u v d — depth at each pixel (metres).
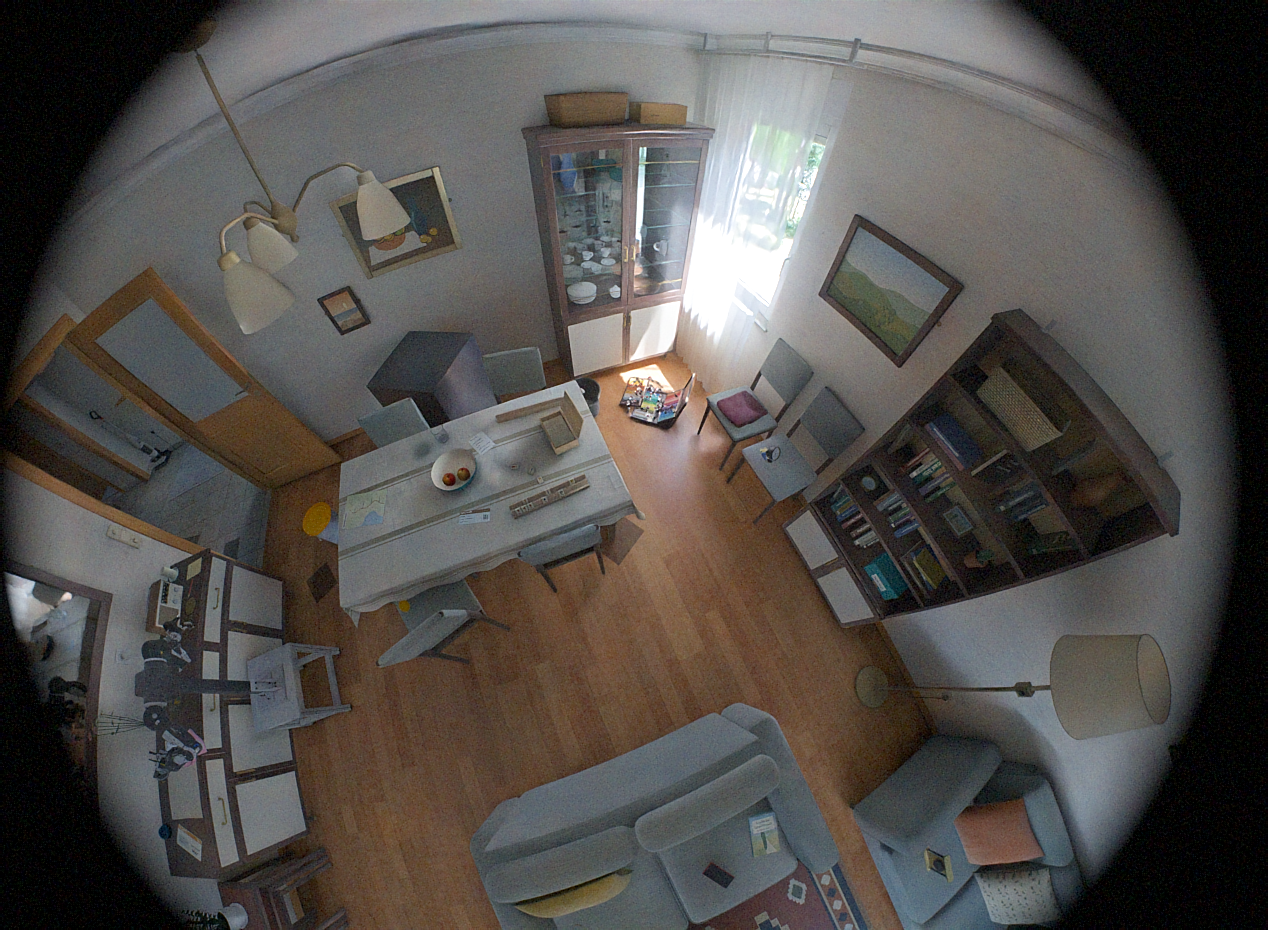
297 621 1.925
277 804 1.078
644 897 0.989
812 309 1.743
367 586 1.385
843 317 1.567
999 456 0.896
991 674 1.171
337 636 1.905
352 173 1.273
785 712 1.746
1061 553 0.737
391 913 1.057
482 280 2.206
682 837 0.858
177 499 2.386
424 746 1.618
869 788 1.458
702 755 1.138
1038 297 0.693
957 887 0.802
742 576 2.188
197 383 1.442
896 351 1.340
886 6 0.341
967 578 1.089
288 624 1.906
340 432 2.680
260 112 0.785
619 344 2.762
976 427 1.069
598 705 1.795
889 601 1.599
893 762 1.519
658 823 0.889
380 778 1.487
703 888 1.002
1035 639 0.942
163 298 0.977
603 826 0.926
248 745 1.116
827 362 1.796
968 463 0.995
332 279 1.683
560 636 1.996
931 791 1.081
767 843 1.076
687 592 2.139
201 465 2.610
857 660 1.873
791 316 1.920
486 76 1.158
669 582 2.173
